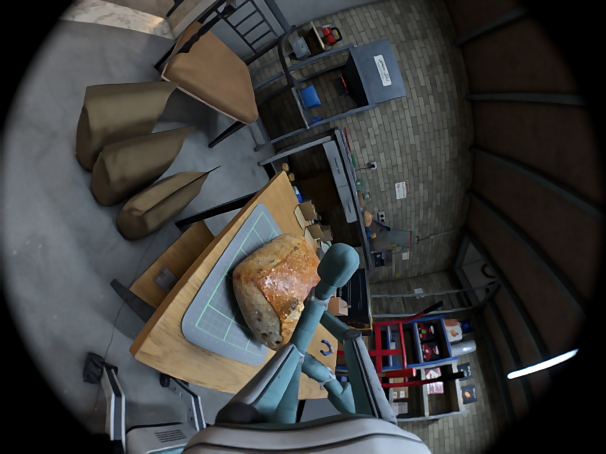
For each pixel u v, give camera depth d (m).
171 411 0.289
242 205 0.515
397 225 2.207
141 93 0.289
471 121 1.202
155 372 0.347
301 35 1.191
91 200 0.338
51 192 0.194
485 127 1.044
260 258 0.209
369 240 2.062
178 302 0.133
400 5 0.761
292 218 0.455
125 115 0.285
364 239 1.704
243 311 0.182
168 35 0.606
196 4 0.505
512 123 0.676
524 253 0.754
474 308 1.504
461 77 0.991
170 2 0.521
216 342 0.151
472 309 1.542
